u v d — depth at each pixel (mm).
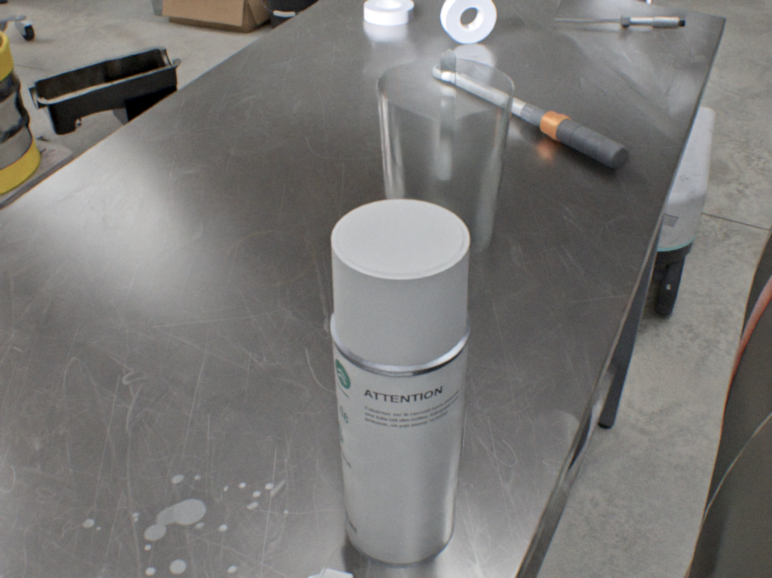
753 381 722
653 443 1684
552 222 749
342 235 361
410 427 391
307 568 470
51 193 808
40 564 469
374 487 425
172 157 858
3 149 2197
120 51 3454
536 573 1230
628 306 672
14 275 700
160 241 736
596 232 736
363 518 450
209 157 856
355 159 845
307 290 676
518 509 501
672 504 1557
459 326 373
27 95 3131
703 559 632
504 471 525
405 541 452
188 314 654
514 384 587
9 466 529
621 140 873
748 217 2354
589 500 1574
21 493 512
